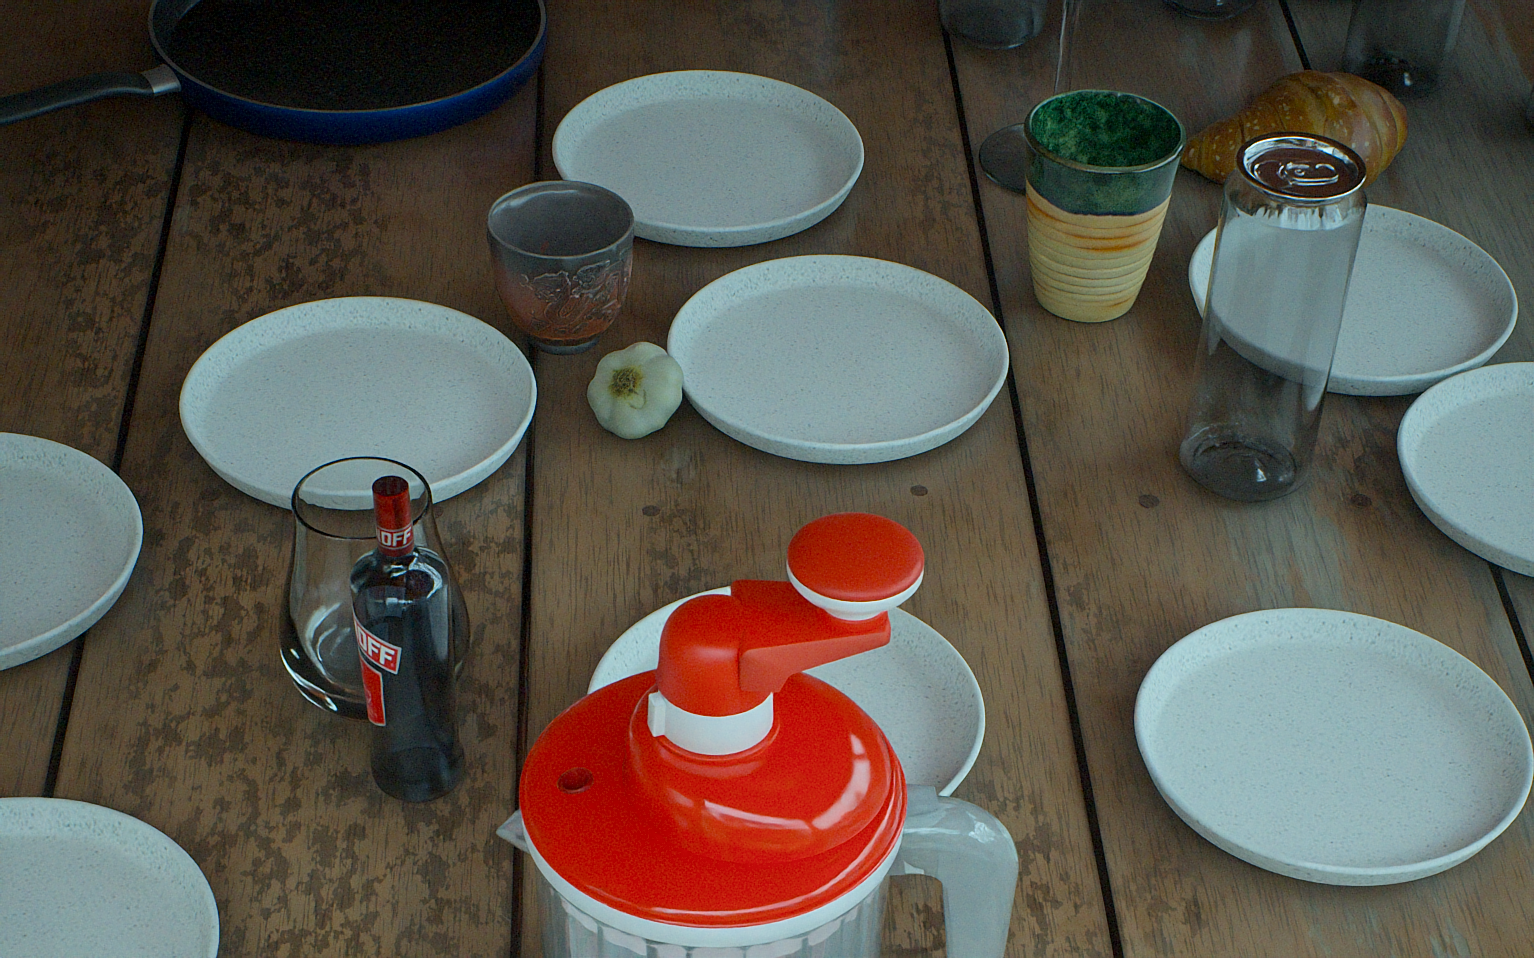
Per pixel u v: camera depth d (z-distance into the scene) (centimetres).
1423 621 126.0
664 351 132.7
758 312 140.6
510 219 136.9
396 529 105.5
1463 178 154.3
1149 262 141.1
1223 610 126.0
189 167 150.1
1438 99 160.7
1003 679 121.8
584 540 127.8
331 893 110.9
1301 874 112.2
